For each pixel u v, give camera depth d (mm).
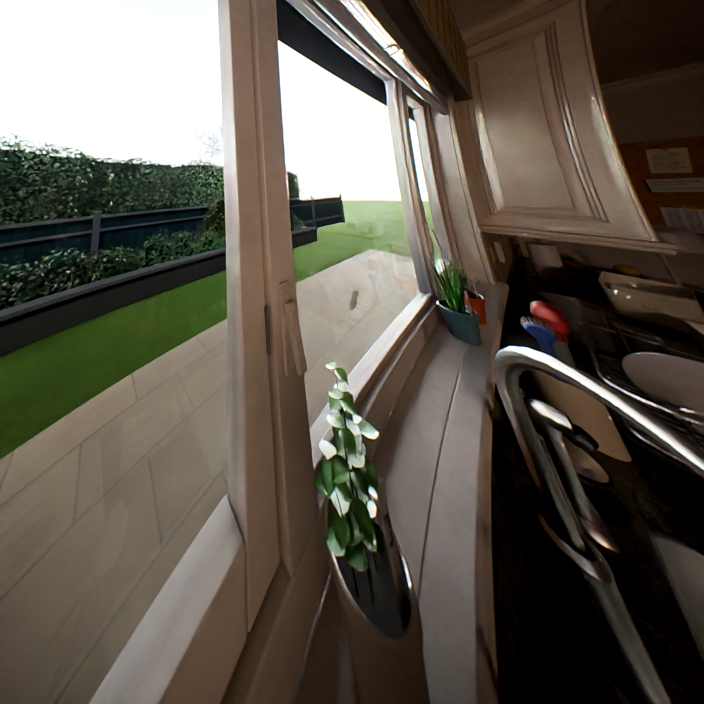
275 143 378
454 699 287
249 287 315
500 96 1147
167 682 231
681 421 742
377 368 510
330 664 292
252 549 279
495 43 1178
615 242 947
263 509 292
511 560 469
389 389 499
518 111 1107
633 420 345
